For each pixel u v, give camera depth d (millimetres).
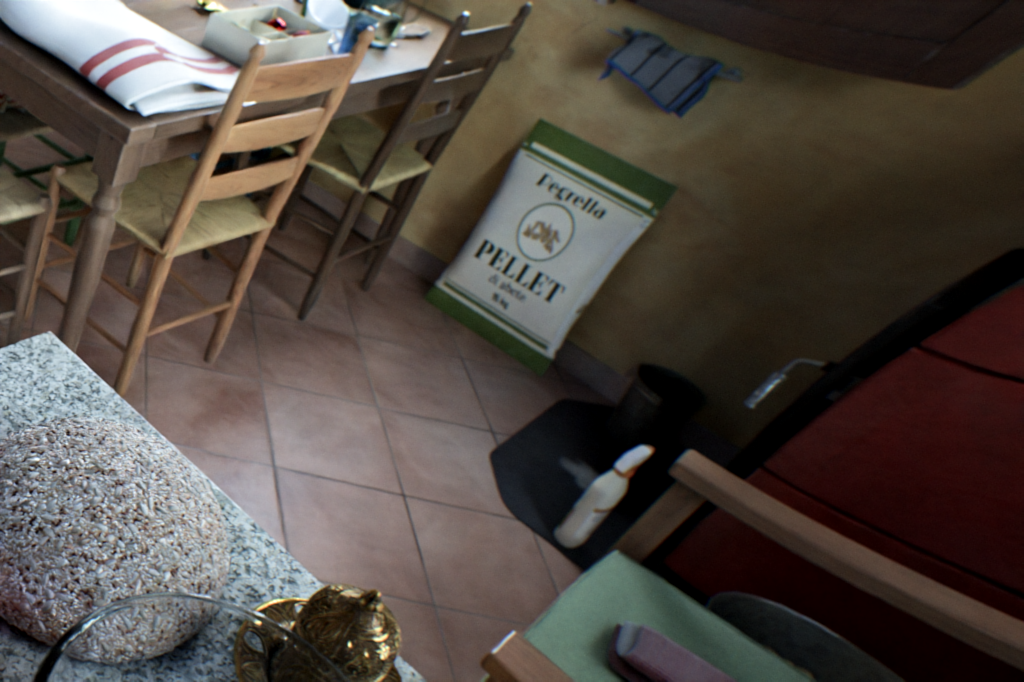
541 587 1945
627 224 2363
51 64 1824
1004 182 1950
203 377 2325
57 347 911
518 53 2525
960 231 1992
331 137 2564
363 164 2444
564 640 1315
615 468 1943
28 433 724
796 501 1768
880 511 1695
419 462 2205
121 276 2636
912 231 2027
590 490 1975
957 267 2007
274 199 2068
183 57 1900
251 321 2563
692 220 2291
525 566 1987
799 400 1747
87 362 2294
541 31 2462
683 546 1947
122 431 736
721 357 2319
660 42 2197
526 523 2092
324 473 2118
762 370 2260
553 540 2062
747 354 2274
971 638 1238
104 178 1790
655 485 2280
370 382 2429
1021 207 1948
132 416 848
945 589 1274
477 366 2575
